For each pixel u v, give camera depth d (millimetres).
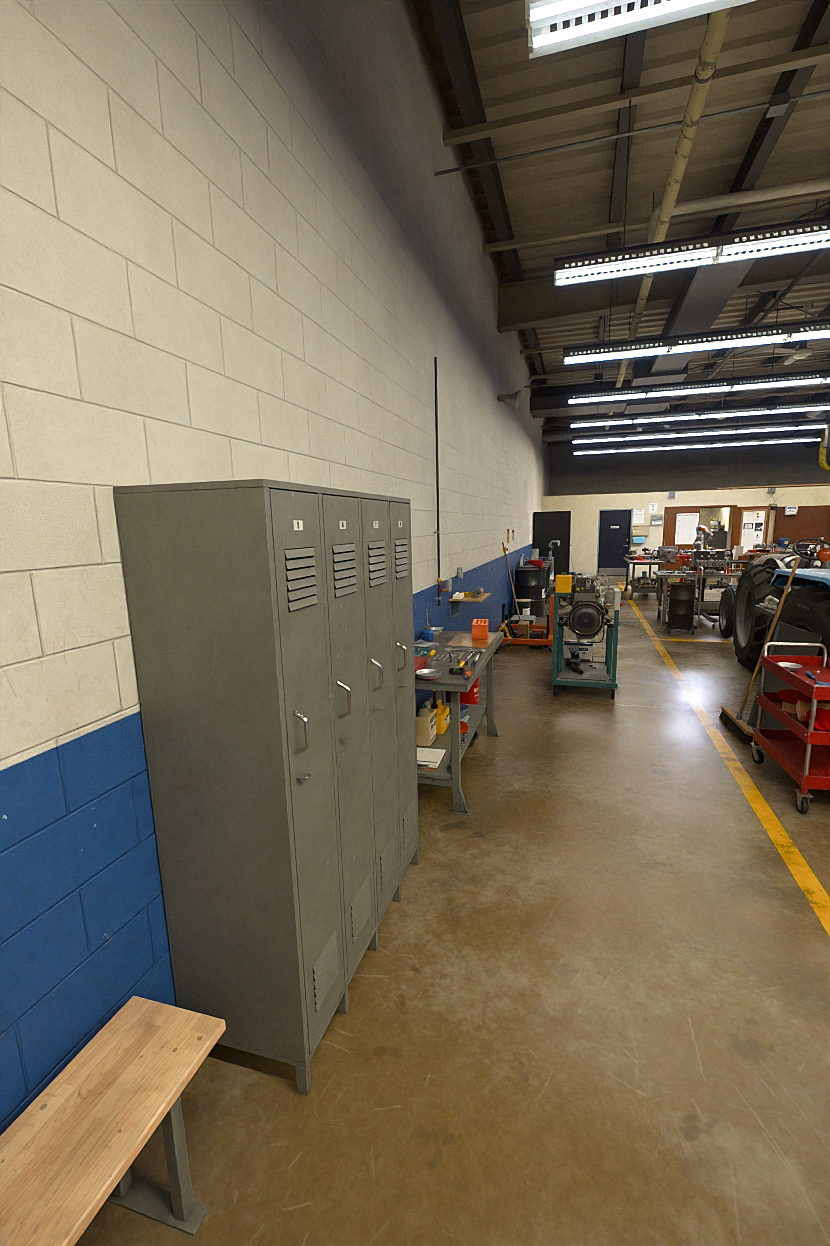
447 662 3517
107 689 1471
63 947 1367
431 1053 1799
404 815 2541
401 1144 1536
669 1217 1361
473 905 2493
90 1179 1091
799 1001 1960
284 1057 1671
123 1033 1407
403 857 2547
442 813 3296
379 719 2176
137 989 1607
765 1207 1377
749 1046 1798
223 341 1895
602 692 5561
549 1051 1796
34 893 1288
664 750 4125
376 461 3334
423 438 4297
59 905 1352
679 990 2018
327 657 1705
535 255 7300
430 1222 1362
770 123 4755
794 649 4129
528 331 9330
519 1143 1532
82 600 1388
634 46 3775
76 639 1375
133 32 1486
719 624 8217
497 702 5325
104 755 1468
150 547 1462
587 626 5410
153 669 1535
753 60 4271
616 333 10402
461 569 5599
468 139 4559
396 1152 1517
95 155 1384
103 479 1438
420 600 4357
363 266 3049
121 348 1480
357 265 2970
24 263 1219
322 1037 1864
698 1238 1320
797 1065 1732
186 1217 1369
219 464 1895
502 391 8319
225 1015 1708
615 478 20764
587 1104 1630
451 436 5204
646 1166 1470
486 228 6607
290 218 2293
